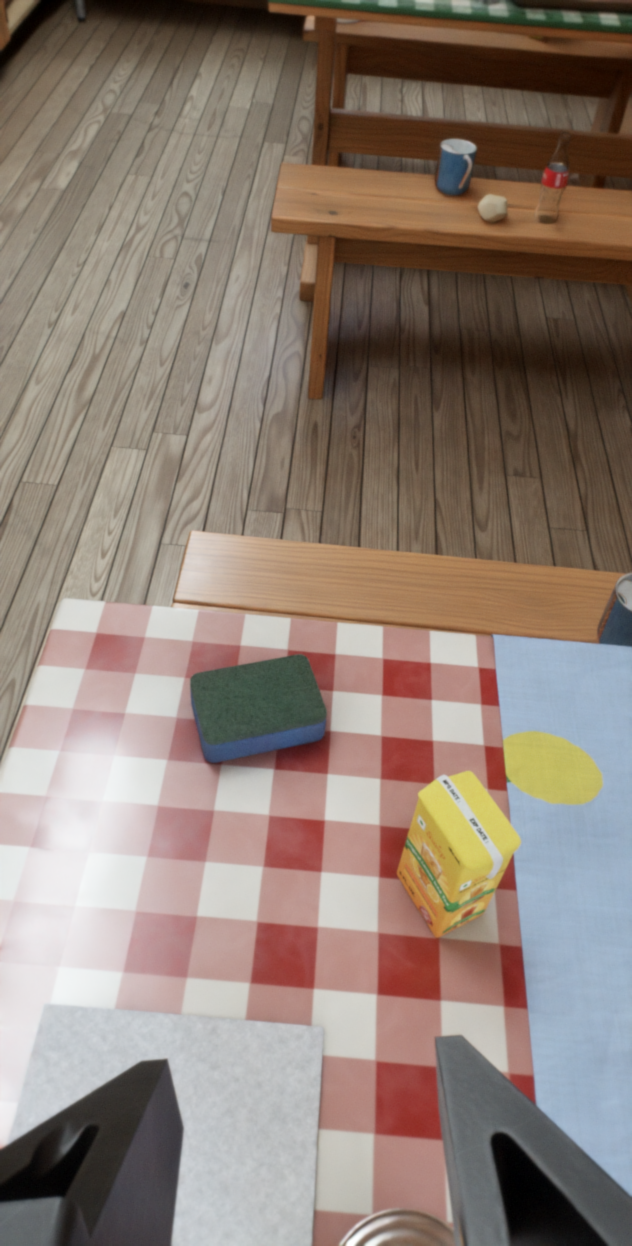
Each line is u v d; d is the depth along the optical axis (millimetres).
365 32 2784
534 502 2066
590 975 598
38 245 2705
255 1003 573
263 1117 529
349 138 2520
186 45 3942
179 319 2486
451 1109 126
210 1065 546
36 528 1909
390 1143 527
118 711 714
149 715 713
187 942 596
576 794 689
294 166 2110
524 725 728
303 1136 524
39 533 1900
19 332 2393
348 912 616
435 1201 509
